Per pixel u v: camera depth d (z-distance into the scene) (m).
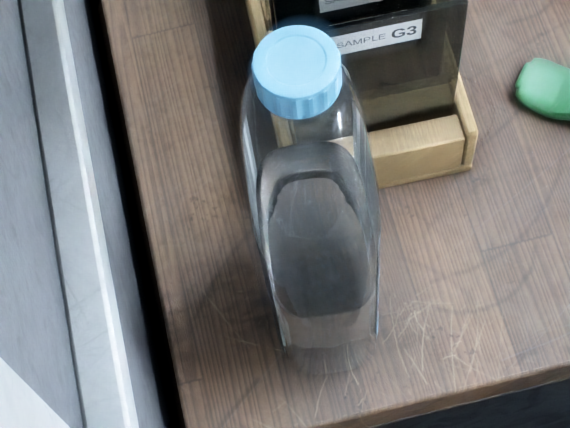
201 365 0.663
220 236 0.699
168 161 0.726
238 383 0.656
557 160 0.701
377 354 0.656
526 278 0.669
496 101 0.724
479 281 0.671
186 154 0.727
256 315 0.674
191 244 0.698
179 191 0.716
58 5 0.506
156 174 0.723
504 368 0.646
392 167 0.678
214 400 0.653
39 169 0.456
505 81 0.730
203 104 0.743
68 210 0.453
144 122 0.741
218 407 0.651
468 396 0.655
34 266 0.397
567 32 0.742
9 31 0.464
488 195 0.695
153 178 0.722
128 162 0.865
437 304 0.667
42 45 0.491
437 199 0.697
